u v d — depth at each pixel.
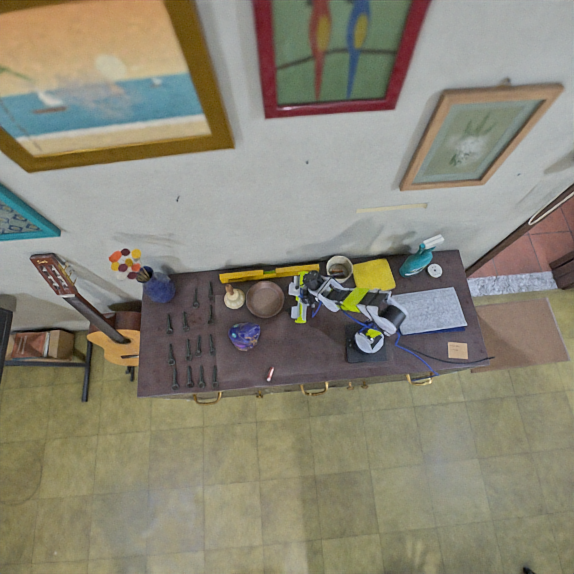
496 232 1.310
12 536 1.776
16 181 0.803
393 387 2.010
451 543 1.744
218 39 0.538
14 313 1.715
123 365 1.936
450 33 0.559
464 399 1.981
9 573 1.717
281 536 1.766
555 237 2.324
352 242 1.288
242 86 0.623
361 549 1.742
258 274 1.351
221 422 1.958
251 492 1.837
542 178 0.986
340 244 1.295
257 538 1.765
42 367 2.075
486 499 1.808
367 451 1.897
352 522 1.783
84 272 1.326
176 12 0.474
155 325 1.337
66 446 1.924
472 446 1.897
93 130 0.667
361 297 0.972
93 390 2.026
